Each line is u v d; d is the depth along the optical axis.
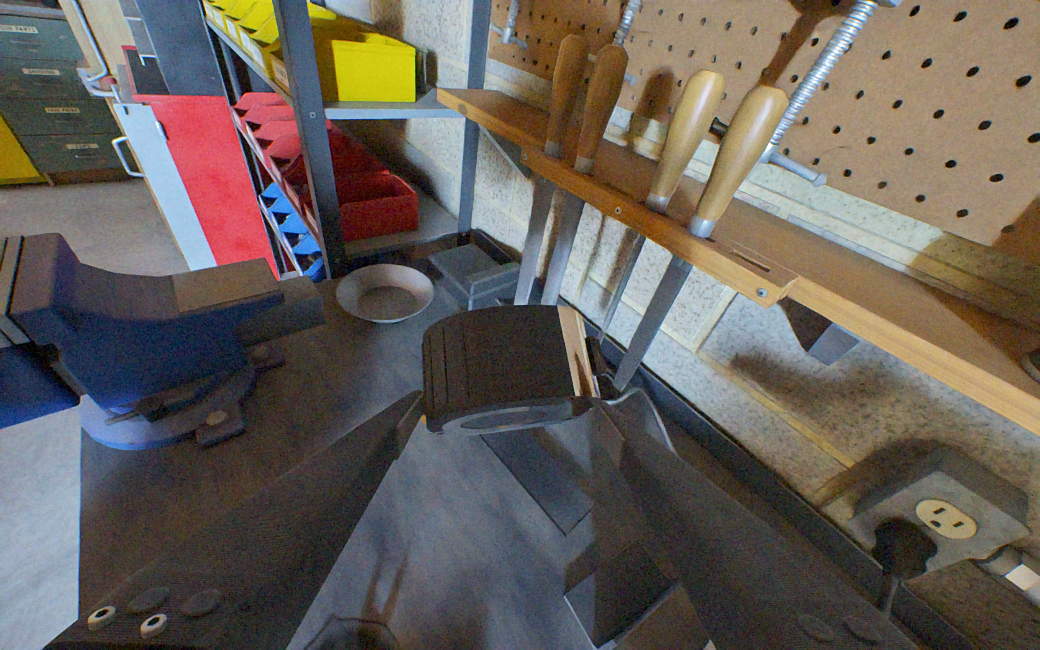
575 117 0.538
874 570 0.395
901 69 0.271
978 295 0.295
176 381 0.407
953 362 0.233
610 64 0.317
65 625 0.914
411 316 0.620
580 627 0.343
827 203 0.346
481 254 0.725
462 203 0.776
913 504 0.324
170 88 1.050
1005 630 0.340
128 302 0.361
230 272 0.430
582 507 0.420
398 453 0.128
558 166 0.386
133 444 0.389
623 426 0.140
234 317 0.404
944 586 0.365
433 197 0.935
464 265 0.687
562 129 0.386
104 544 0.333
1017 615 0.331
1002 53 0.237
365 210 0.702
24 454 1.178
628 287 0.552
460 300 0.649
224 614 0.055
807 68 0.310
